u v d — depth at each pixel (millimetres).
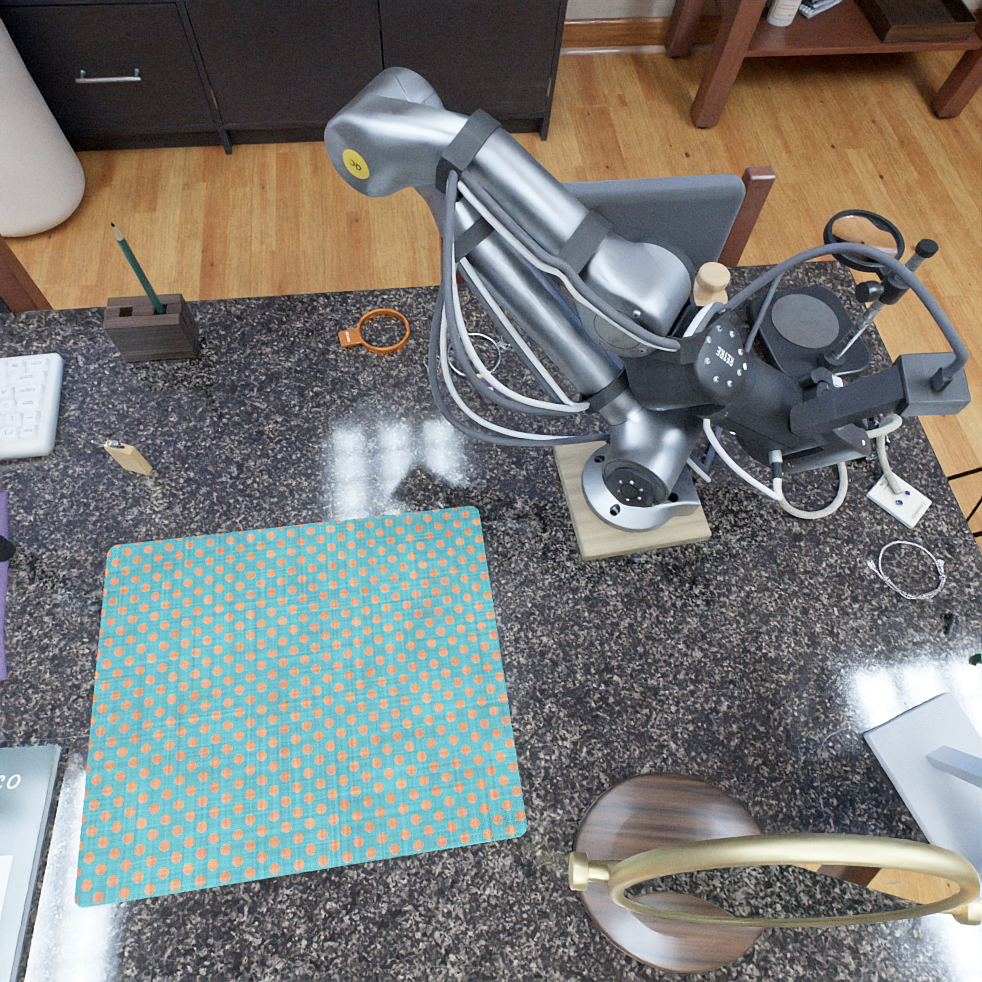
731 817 606
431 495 746
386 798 613
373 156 490
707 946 562
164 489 733
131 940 559
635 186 852
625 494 630
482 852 599
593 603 702
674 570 722
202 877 579
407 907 579
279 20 1699
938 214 2053
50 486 728
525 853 601
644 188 851
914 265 676
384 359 821
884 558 740
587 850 590
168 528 715
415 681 658
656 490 623
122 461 720
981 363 1814
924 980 575
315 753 626
